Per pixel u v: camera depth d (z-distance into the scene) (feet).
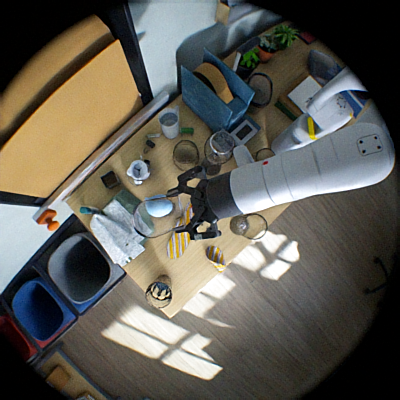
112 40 0.794
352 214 5.295
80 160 1.299
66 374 4.728
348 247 5.262
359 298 5.200
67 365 4.810
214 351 5.190
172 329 5.222
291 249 5.276
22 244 2.518
